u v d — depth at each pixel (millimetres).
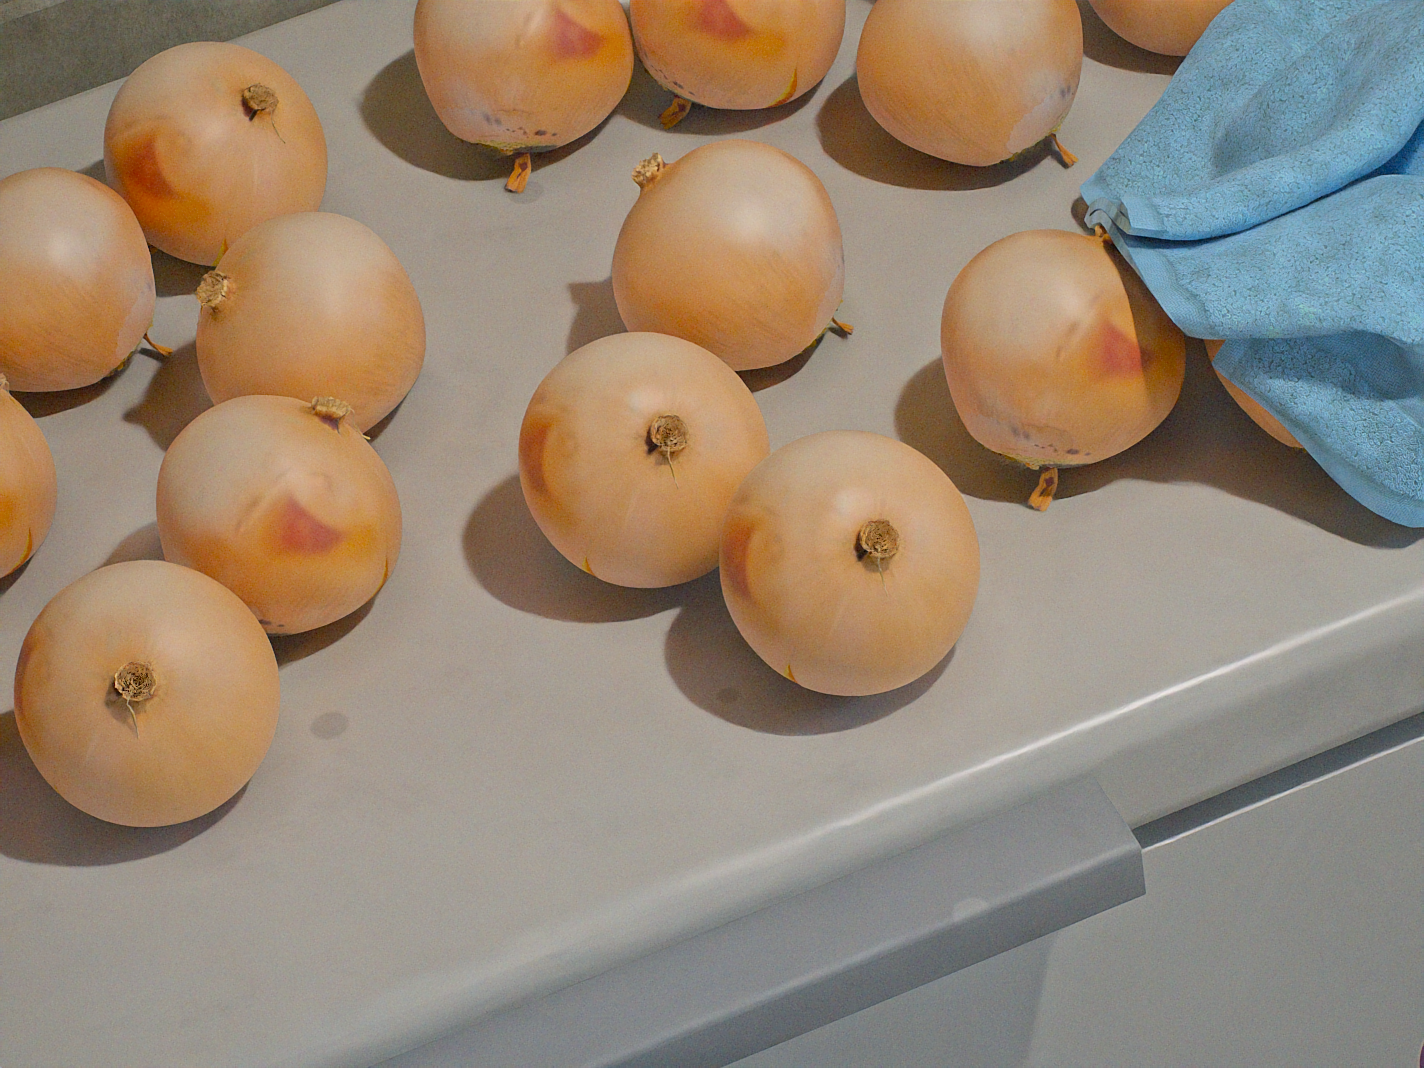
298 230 1454
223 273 1453
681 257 1436
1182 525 1400
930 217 1536
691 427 1371
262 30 1686
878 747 1346
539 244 1558
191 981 1317
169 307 1564
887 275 1516
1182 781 1365
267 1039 1296
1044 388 1377
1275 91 1445
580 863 1329
